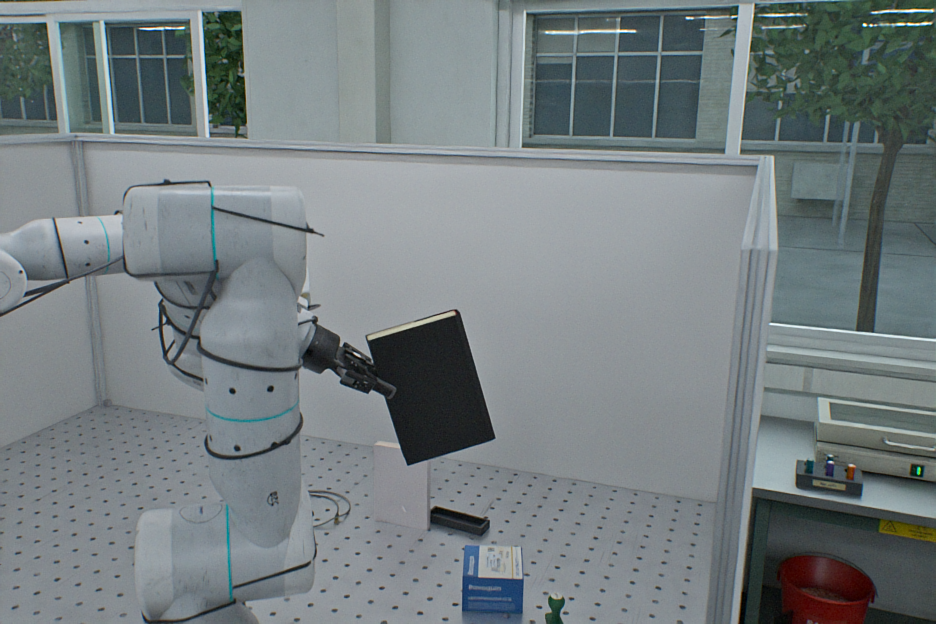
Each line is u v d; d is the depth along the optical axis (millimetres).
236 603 1050
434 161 2079
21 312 2314
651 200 1921
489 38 2824
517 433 2170
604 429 2086
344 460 2241
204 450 2293
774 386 2709
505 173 2024
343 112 2953
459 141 2945
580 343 2057
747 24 2593
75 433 2399
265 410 905
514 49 2905
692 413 2001
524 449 2174
